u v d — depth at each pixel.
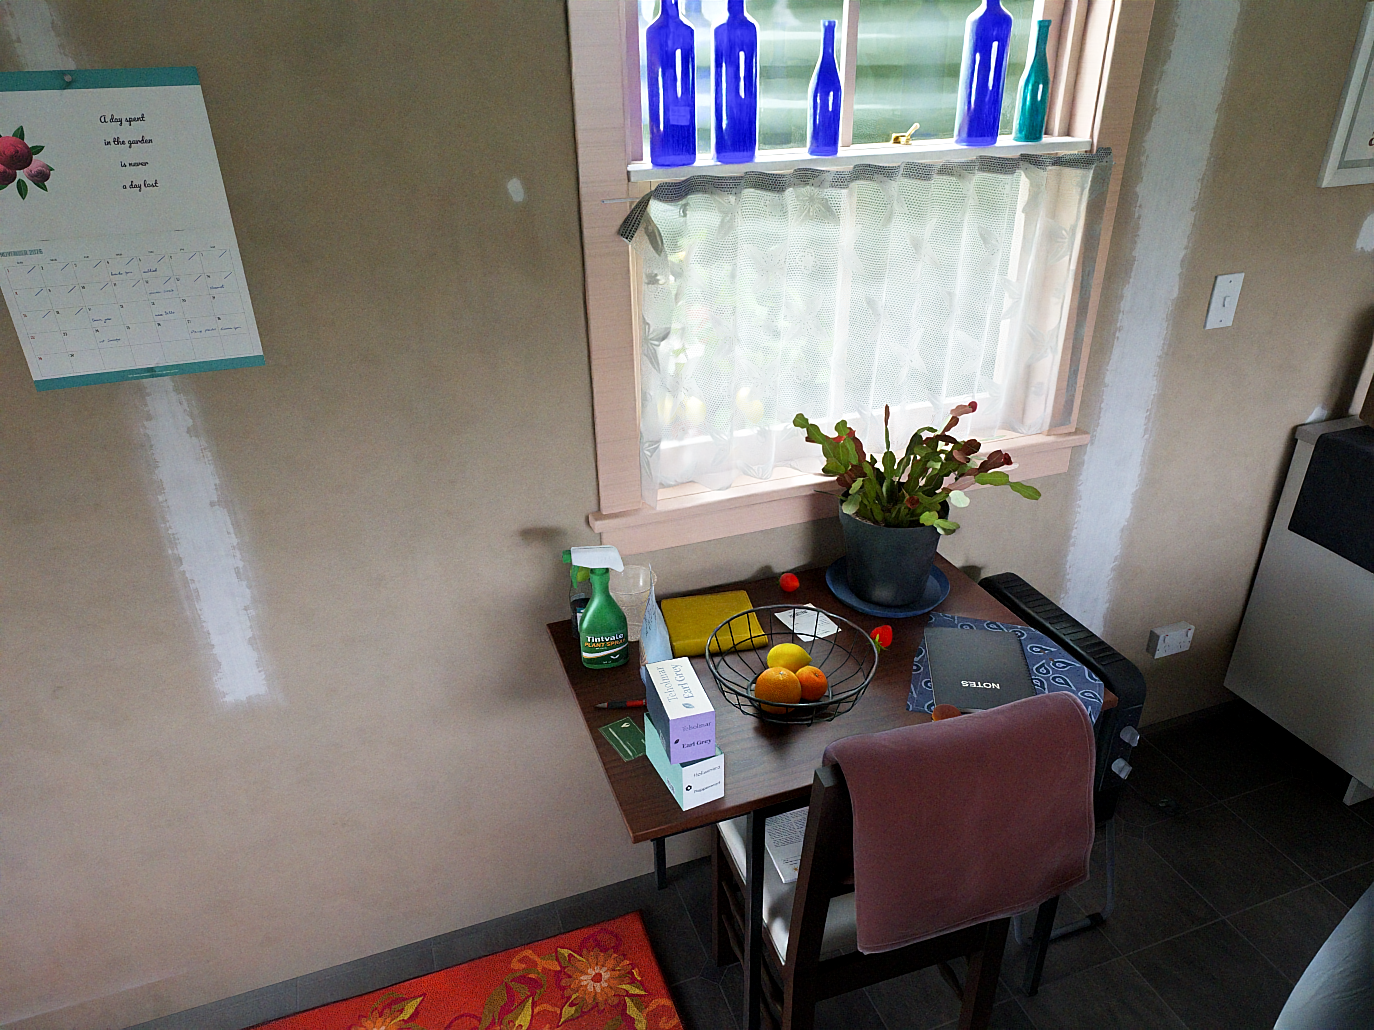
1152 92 1.701
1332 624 2.225
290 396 1.419
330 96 1.269
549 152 1.395
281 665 1.605
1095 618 2.282
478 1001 1.849
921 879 1.172
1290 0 1.716
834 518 1.875
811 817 1.226
